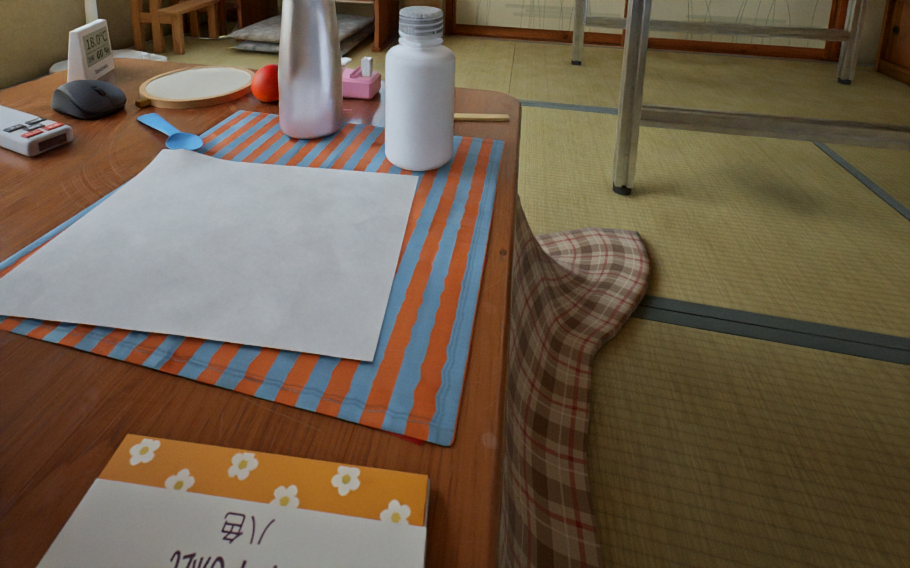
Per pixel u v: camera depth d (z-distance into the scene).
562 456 0.595
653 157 1.371
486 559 0.208
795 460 0.609
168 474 0.229
